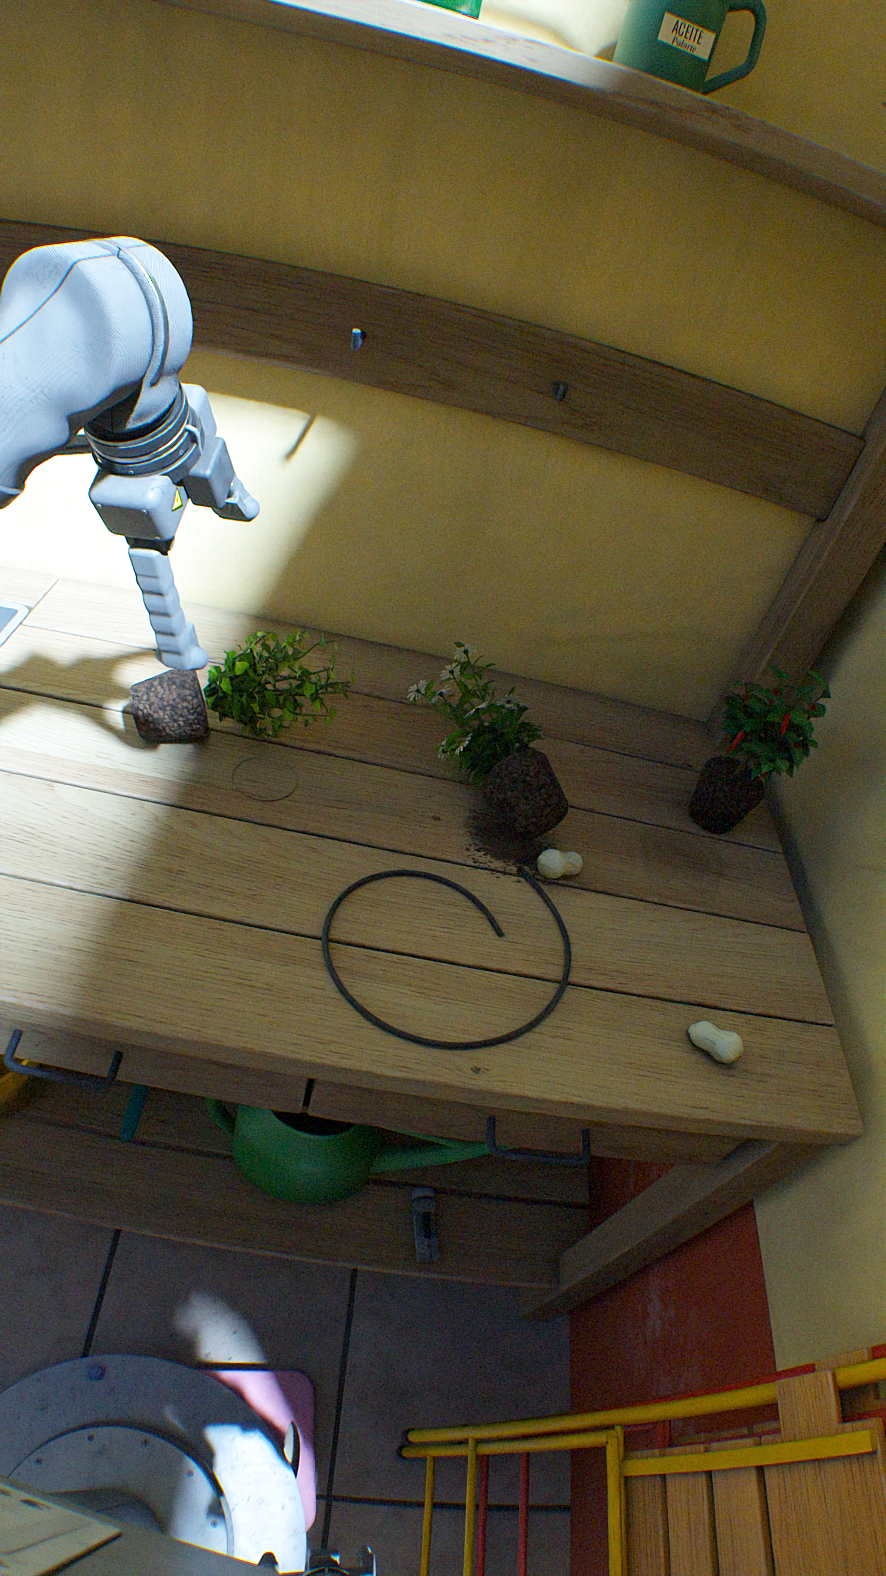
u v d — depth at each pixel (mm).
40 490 878
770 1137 664
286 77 581
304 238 683
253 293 697
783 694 959
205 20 550
